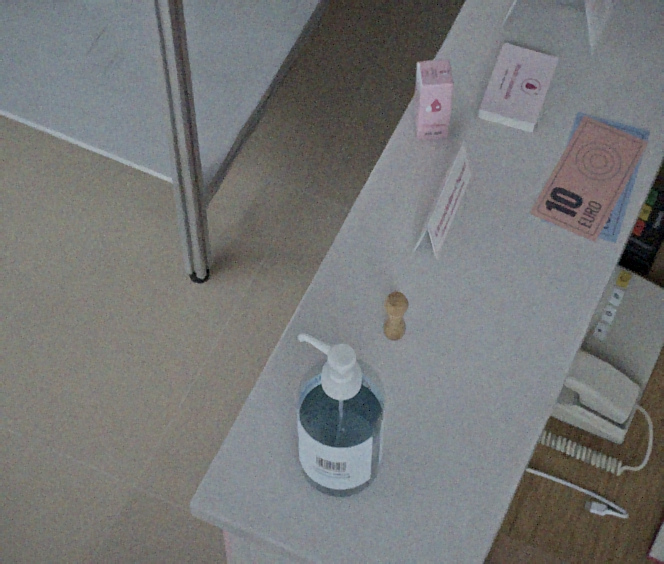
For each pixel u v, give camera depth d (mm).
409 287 1516
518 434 1441
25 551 2511
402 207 1560
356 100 2937
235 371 2665
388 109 2927
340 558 1384
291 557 1401
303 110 2927
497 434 1441
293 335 1491
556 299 1509
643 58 1649
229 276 2755
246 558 1486
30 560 2504
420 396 1460
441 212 1517
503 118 1600
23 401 2639
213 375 2661
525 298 1510
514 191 1569
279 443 1437
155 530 2527
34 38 2720
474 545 1389
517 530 1711
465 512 1404
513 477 1420
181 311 2721
